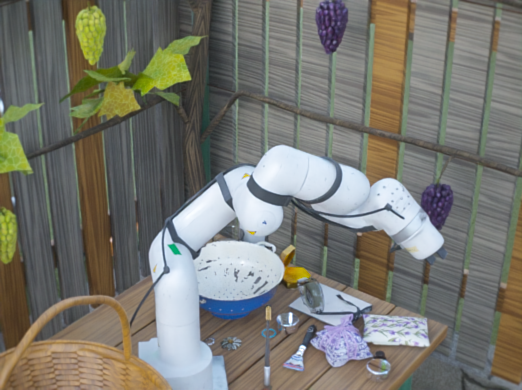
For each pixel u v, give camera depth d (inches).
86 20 78.95
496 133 84.73
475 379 97.32
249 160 106.61
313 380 67.99
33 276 96.37
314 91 96.70
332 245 103.39
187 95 99.64
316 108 97.40
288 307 76.82
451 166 89.35
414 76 88.15
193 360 63.70
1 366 60.56
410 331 71.90
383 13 87.63
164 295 60.54
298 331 73.70
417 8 85.03
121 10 95.79
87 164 98.51
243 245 79.11
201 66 97.96
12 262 93.15
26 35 85.89
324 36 83.73
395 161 93.47
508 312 91.42
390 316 73.96
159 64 86.10
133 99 84.87
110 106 85.77
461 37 83.25
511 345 92.68
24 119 88.93
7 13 83.10
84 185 99.07
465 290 94.86
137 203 108.48
